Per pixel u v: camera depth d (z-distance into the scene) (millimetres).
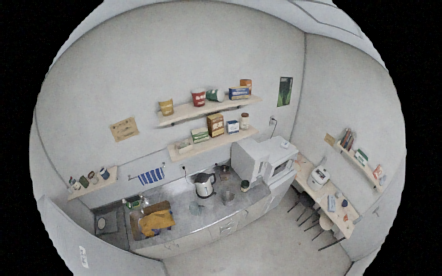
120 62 519
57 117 365
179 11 458
